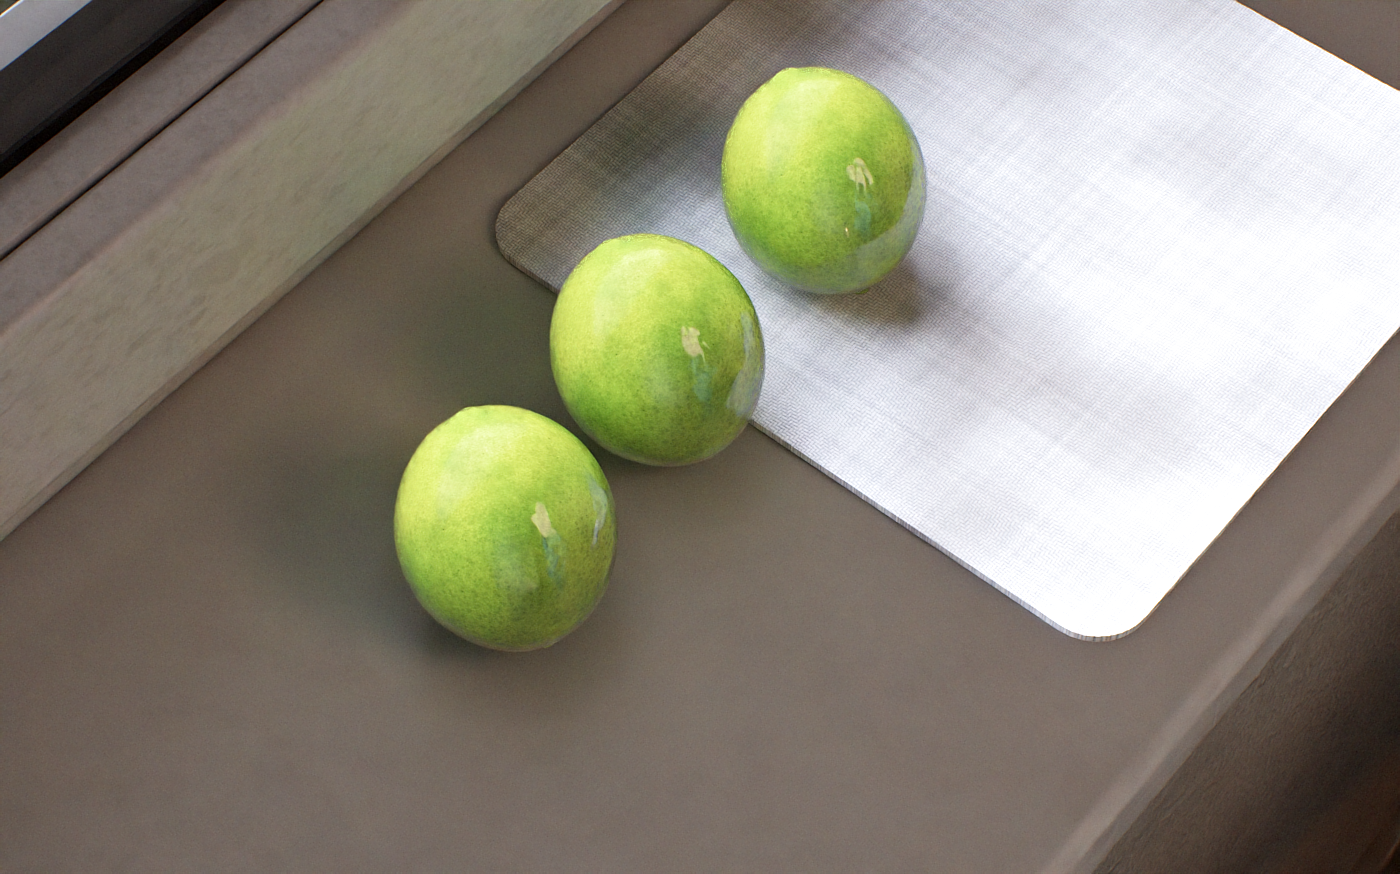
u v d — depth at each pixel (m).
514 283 0.799
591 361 0.726
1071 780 0.710
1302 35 0.850
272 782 0.710
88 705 0.723
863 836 0.701
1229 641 0.732
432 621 0.736
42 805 0.707
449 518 0.692
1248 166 0.818
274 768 0.713
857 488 0.756
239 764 0.713
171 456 0.766
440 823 0.704
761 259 0.770
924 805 0.706
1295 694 1.171
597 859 0.698
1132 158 0.820
